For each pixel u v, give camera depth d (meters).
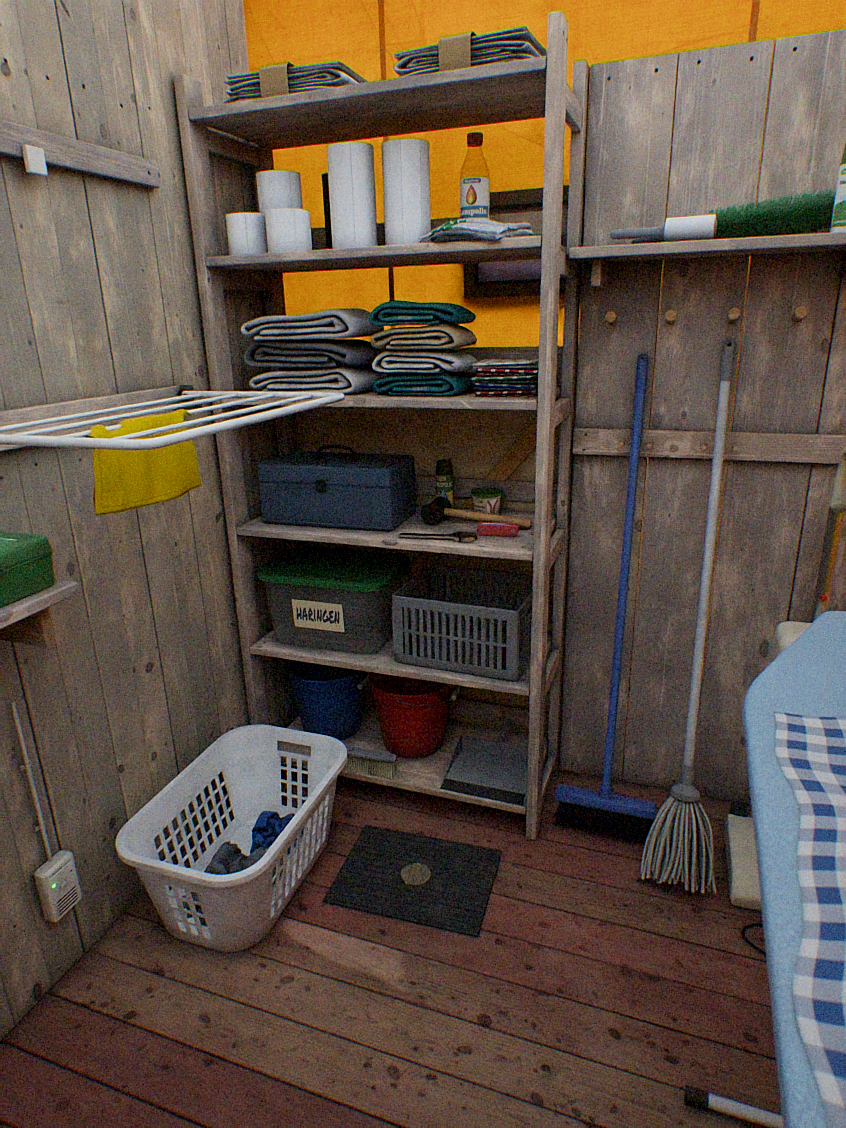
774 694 0.994
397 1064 1.412
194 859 1.965
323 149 2.027
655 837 1.804
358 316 1.864
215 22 1.812
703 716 2.083
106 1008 1.545
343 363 1.823
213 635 2.039
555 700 2.186
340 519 1.968
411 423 2.139
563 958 1.634
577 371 1.903
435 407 1.704
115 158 1.519
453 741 2.298
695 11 1.640
